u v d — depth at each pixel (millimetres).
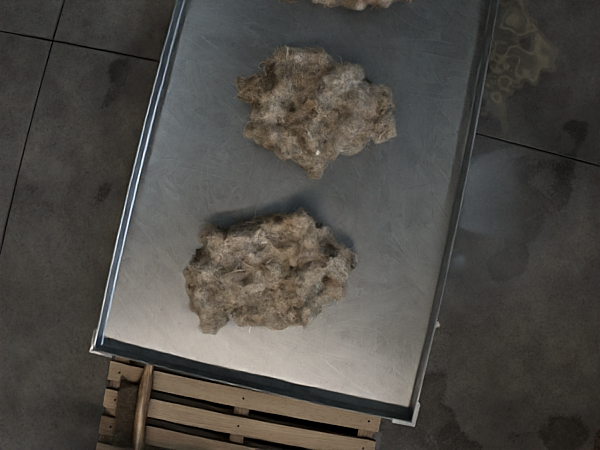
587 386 1788
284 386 1005
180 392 1692
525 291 1799
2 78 1817
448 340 1792
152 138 1021
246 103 1024
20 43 1822
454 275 1800
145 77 1819
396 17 1032
